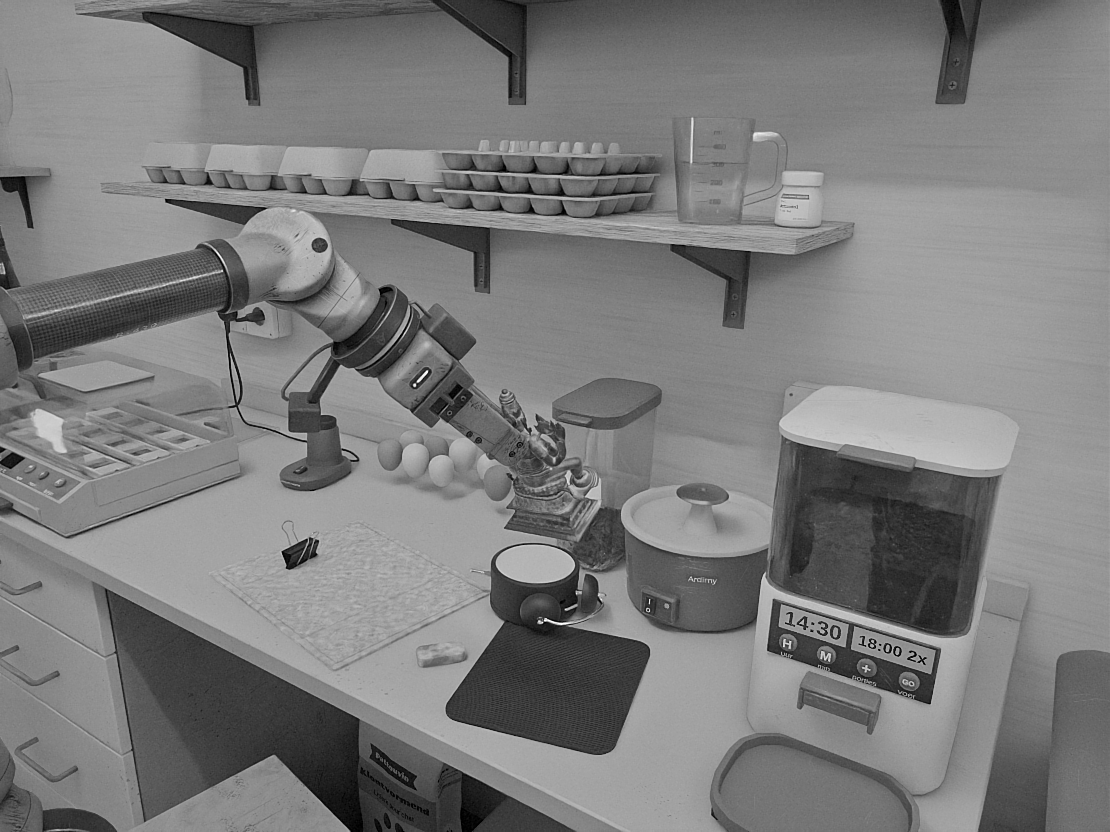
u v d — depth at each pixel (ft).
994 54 3.107
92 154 6.402
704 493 3.448
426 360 1.945
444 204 3.992
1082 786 2.319
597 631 3.380
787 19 3.466
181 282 1.659
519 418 2.199
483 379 4.851
